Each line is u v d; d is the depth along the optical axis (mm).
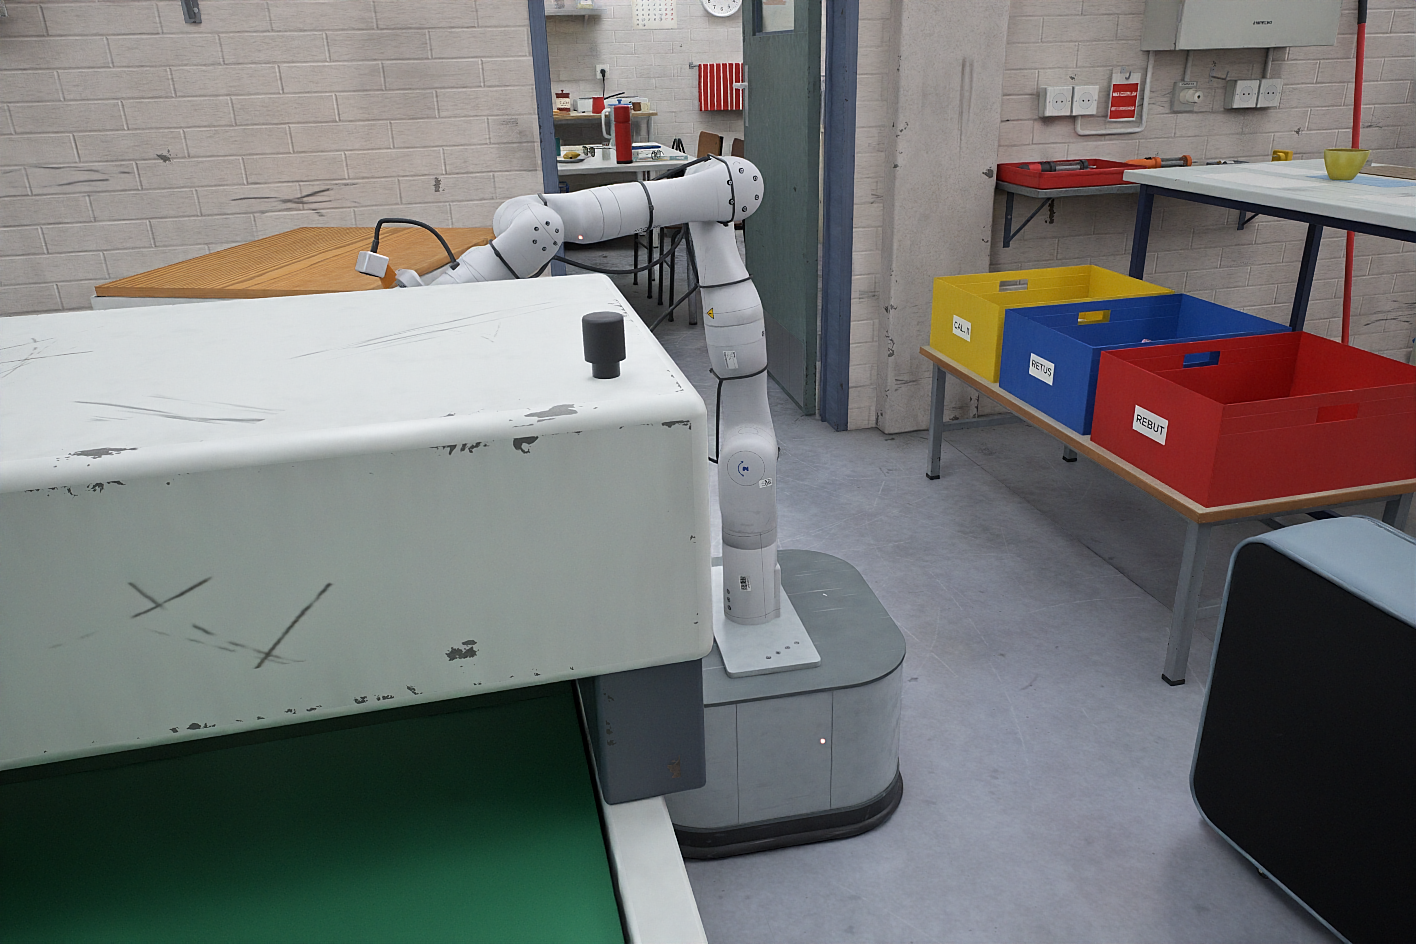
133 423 547
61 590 517
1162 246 3479
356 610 560
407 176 2813
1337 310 3760
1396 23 3386
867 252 3225
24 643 522
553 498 564
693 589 608
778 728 1556
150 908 622
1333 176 2558
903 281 3194
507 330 714
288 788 722
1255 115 3383
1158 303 2577
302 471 525
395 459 534
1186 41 3026
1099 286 2920
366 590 557
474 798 707
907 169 3064
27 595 513
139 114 2604
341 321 751
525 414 550
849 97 3026
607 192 1350
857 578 1858
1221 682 1540
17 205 2611
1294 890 1468
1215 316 2479
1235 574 1484
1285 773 1448
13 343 715
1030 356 2390
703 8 6850
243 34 2595
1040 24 3092
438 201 2856
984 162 3115
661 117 7042
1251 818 1522
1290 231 3584
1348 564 1354
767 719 1545
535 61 2780
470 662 589
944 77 2988
